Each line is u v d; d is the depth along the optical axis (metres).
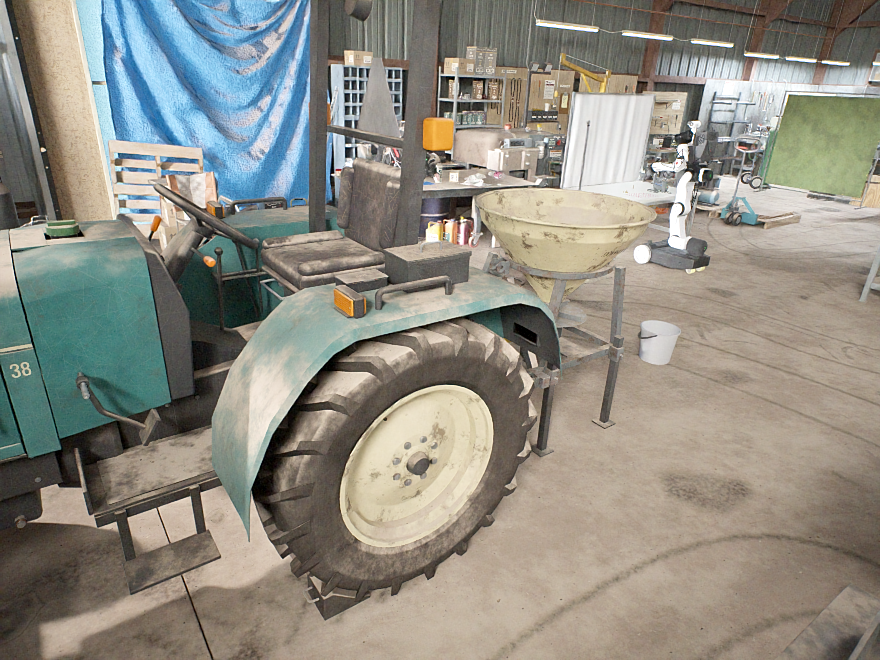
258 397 1.637
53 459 1.814
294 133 7.260
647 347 4.103
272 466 1.811
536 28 9.112
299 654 1.969
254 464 1.579
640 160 7.256
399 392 1.832
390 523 2.148
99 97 6.149
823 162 10.381
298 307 1.769
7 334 1.534
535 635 2.073
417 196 1.994
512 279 2.913
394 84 7.686
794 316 5.121
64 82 5.938
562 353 3.166
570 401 3.598
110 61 5.910
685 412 3.534
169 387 1.897
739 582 2.336
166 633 2.022
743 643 2.081
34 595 2.145
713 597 2.261
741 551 2.492
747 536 2.577
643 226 2.811
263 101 6.917
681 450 3.163
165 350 1.844
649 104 6.976
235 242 2.503
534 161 6.668
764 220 8.298
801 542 2.558
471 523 2.290
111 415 1.712
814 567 2.428
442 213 6.977
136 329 1.756
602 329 4.673
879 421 3.534
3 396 1.586
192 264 2.471
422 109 1.881
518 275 5.876
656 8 10.402
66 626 2.034
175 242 2.633
